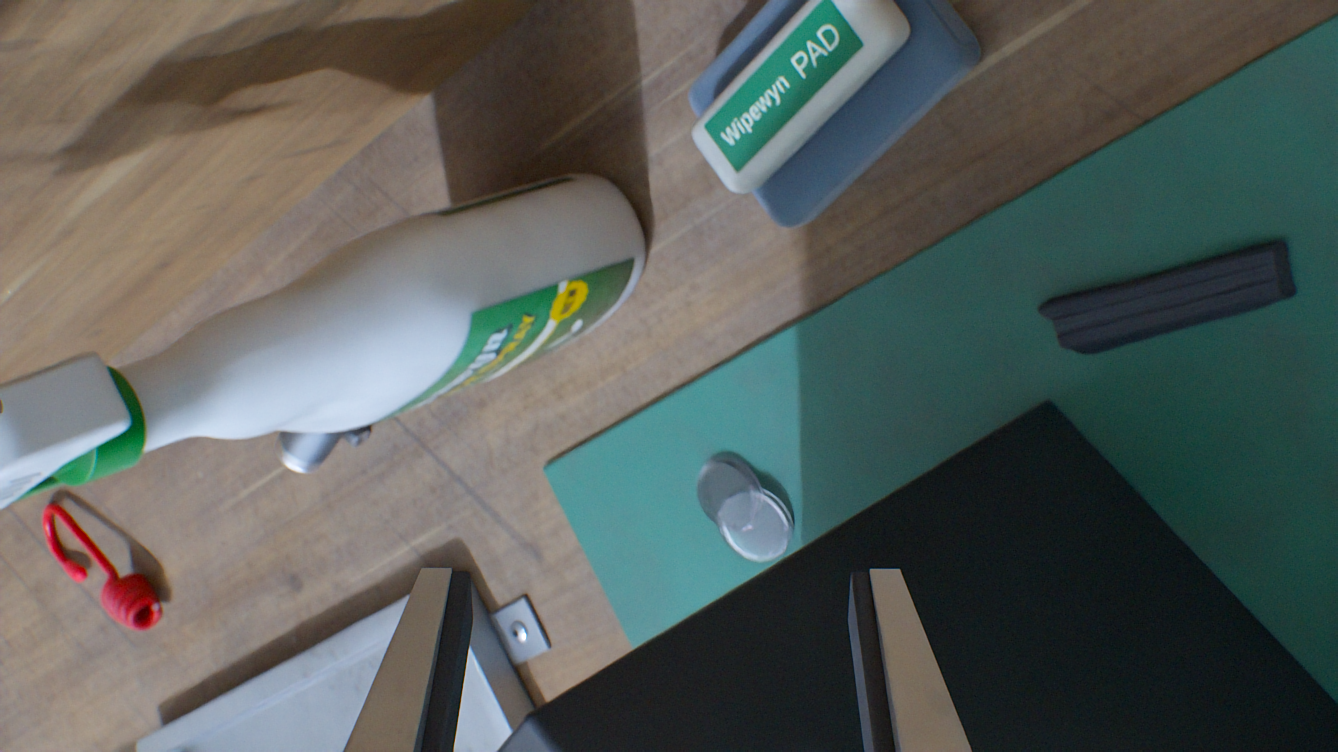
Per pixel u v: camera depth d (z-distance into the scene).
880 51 0.598
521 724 0.426
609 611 0.788
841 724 0.474
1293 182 0.563
